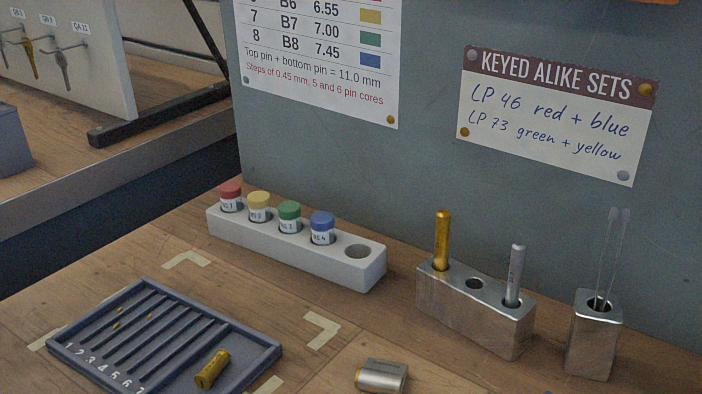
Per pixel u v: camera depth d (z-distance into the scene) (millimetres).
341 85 592
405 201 606
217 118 865
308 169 675
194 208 706
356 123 603
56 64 839
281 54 625
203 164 884
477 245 573
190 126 829
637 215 465
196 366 480
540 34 453
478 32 483
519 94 482
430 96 536
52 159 740
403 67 541
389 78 553
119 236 799
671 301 478
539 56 461
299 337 513
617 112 441
